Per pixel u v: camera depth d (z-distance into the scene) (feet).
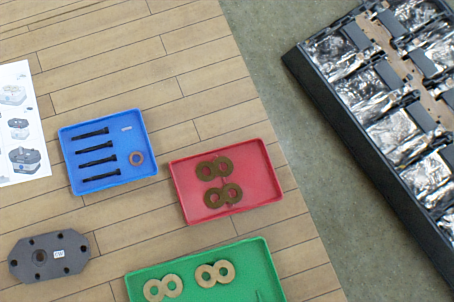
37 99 3.288
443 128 5.626
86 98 3.282
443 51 5.862
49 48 3.376
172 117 3.237
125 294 2.971
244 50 6.379
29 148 3.204
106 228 3.070
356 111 5.703
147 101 3.268
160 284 2.960
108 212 3.094
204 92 3.275
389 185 5.640
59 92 3.296
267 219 3.063
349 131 5.800
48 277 2.938
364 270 5.680
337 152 6.025
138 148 3.181
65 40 3.388
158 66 3.327
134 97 3.277
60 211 3.102
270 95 6.222
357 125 5.594
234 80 3.291
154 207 3.096
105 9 3.440
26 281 2.935
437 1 5.992
